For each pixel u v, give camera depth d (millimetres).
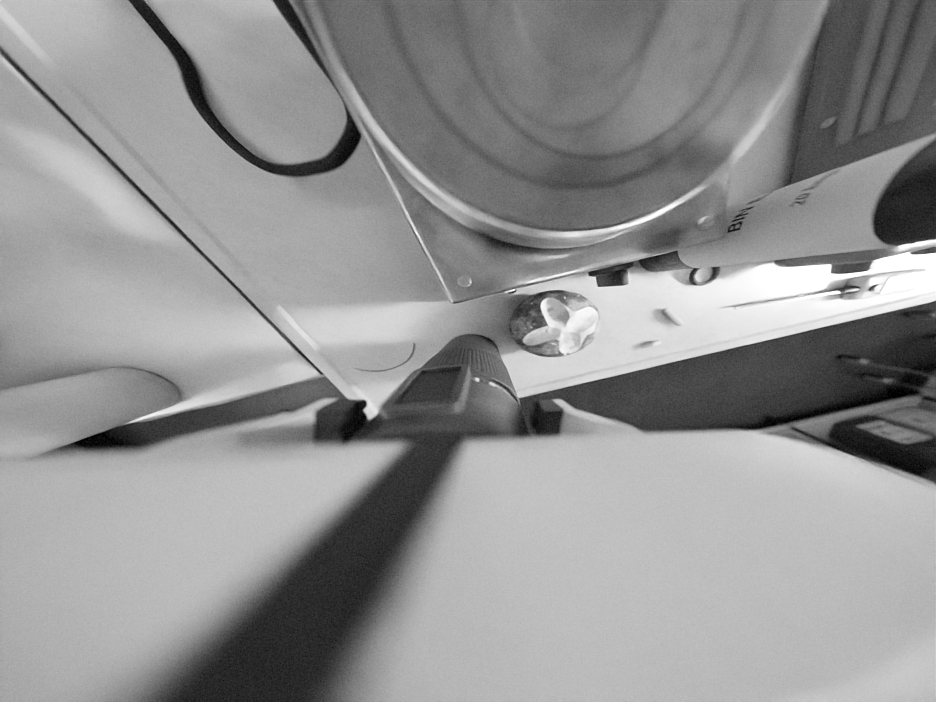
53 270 174
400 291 207
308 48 100
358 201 173
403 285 205
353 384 248
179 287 188
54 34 125
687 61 66
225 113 145
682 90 69
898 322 1399
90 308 189
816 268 237
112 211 162
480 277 121
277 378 236
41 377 212
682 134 74
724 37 65
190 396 236
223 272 187
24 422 154
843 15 136
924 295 265
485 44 61
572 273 125
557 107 68
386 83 63
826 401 1698
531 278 123
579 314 181
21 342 196
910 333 1453
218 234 174
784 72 70
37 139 142
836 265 197
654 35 63
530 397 1394
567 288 221
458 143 70
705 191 112
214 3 125
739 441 52
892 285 237
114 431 1220
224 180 160
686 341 265
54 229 163
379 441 61
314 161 130
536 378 269
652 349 266
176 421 1229
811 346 1423
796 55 68
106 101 138
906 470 1435
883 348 1493
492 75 64
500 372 131
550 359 258
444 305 217
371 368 241
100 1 121
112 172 152
